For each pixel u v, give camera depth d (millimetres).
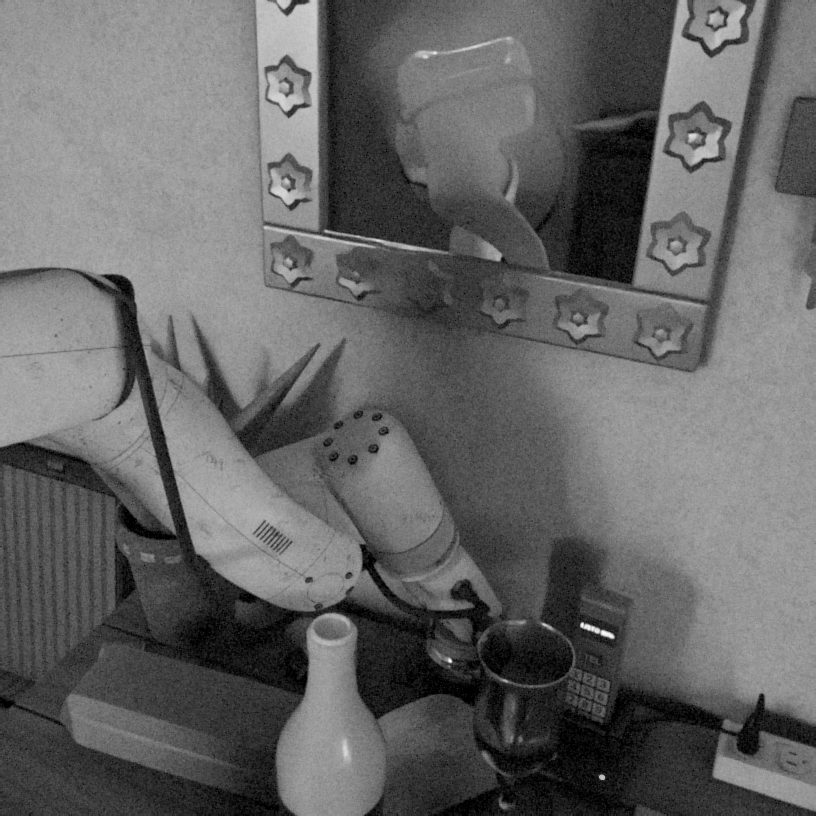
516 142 812
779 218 768
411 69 821
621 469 920
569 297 843
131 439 627
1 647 1356
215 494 651
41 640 1321
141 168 988
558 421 925
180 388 653
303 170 890
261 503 659
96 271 1071
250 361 1041
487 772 899
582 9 747
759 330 812
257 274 988
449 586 829
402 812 861
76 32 949
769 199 765
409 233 888
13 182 1063
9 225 1093
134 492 670
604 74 761
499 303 865
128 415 618
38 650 1329
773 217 769
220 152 943
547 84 782
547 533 986
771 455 856
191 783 894
